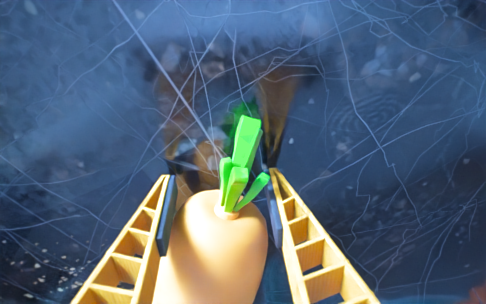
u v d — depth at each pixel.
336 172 0.128
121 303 0.077
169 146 0.118
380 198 0.137
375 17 0.095
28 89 0.103
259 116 0.112
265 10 0.093
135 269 0.085
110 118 0.110
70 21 0.092
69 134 0.113
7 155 0.117
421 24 0.097
